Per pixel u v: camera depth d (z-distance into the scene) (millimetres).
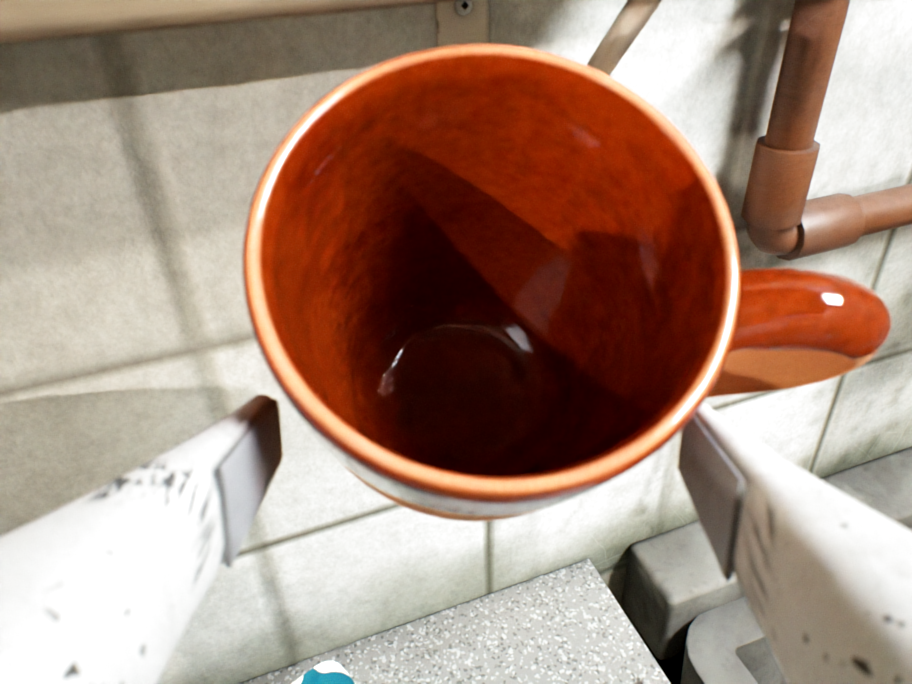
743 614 568
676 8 355
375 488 140
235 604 462
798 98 375
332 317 179
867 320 140
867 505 615
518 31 332
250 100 306
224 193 322
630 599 609
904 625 74
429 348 216
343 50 309
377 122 140
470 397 212
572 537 558
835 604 81
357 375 203
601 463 110
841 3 349
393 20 310
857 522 92
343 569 482
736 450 114
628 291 168
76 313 327
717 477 115
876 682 72
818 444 616
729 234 125
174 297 339
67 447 360
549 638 522
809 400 576
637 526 582
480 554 527
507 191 174
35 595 76
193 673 481
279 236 127
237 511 114
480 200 179
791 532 93
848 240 437
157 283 333
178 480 101
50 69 275
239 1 109
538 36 337
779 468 108
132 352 346
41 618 73
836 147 443
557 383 210
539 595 551
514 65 135
